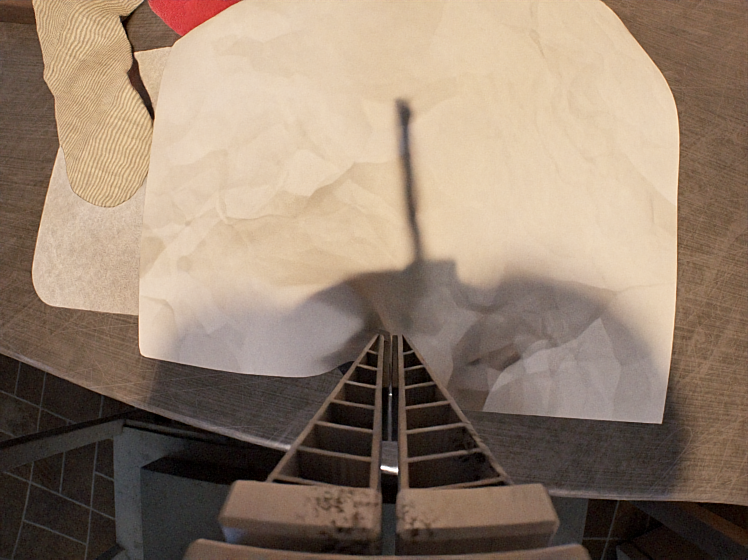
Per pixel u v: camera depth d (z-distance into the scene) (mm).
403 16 154
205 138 171
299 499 68
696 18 201
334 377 172
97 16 190
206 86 168
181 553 685
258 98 167
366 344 140
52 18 193
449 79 153
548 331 170
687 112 190
